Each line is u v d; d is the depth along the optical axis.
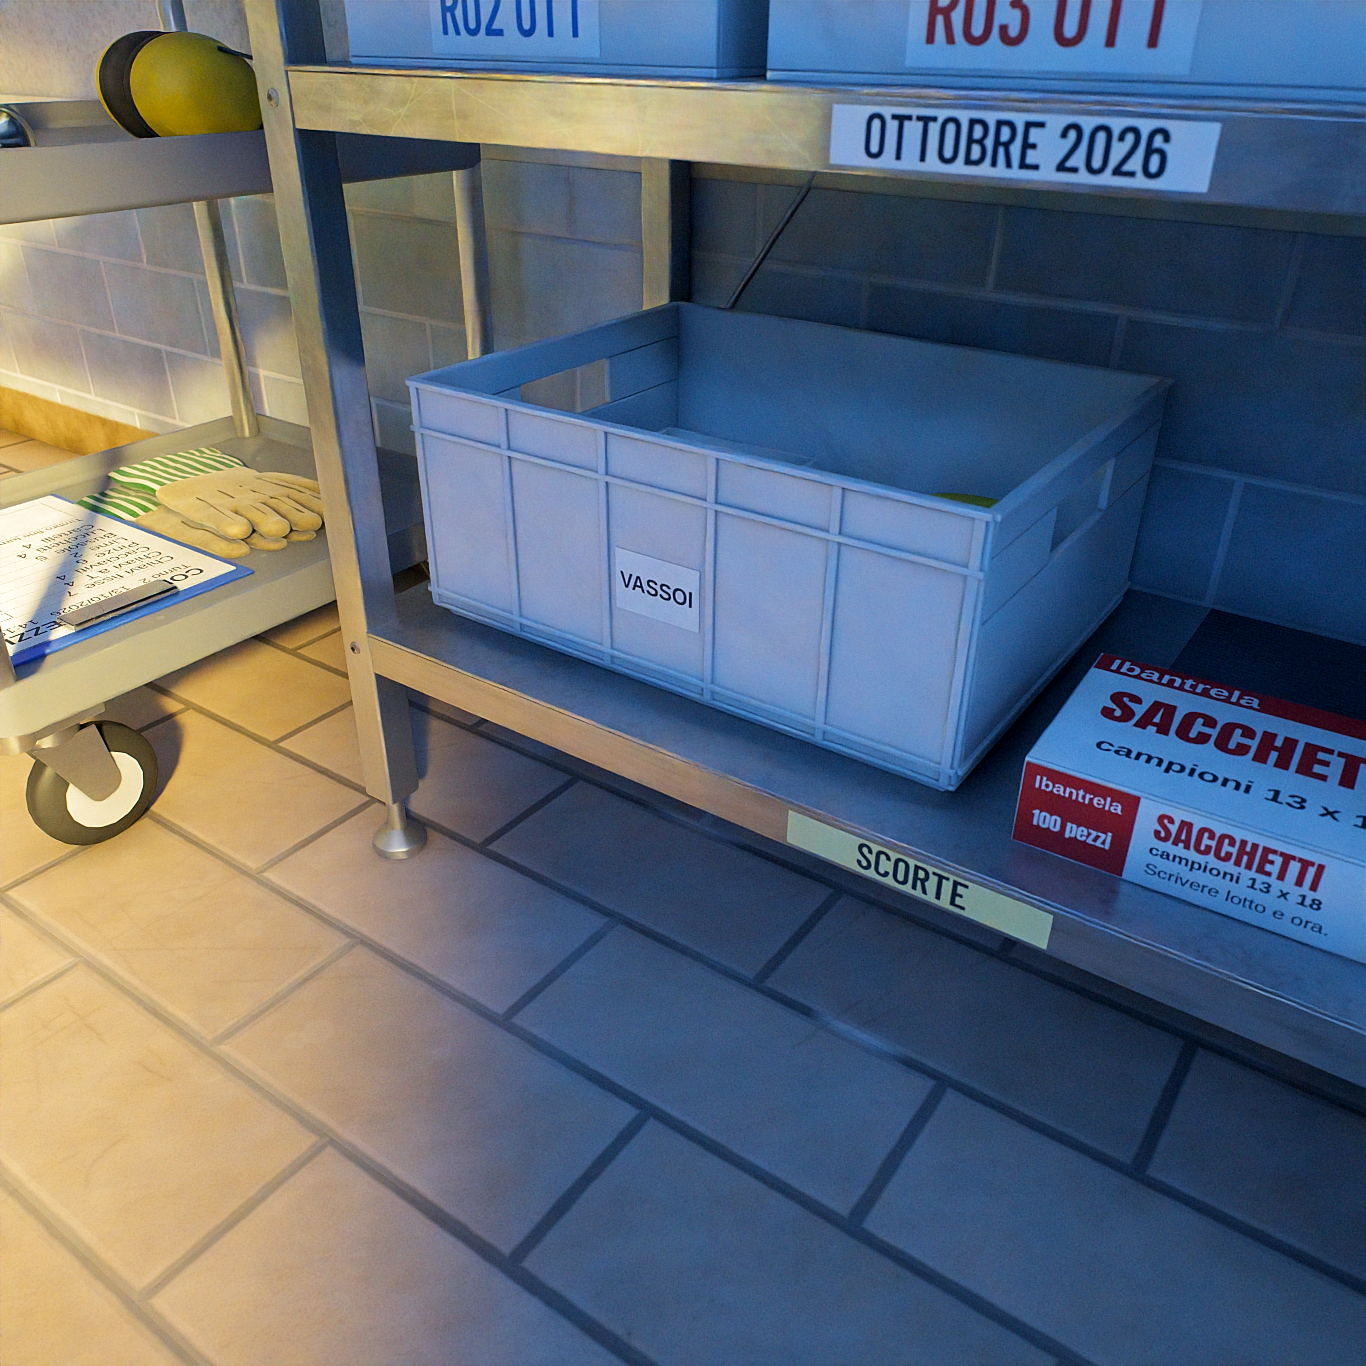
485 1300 0.596
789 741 0.691
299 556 1.044
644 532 0.686
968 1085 0.719
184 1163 0.666
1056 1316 0.591
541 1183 0.656
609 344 0.899
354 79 0.613
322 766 1.020
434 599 0.823
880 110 0.460
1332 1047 0.510
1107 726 0.609
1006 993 0.788
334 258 0.699
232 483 1.132
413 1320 0.587
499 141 0.574
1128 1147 0.681
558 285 1.087
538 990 0.787
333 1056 0.735
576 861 0.908
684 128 0.513
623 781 1.004
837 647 0.637
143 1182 0.655
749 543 0.644
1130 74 0.421
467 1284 0.603
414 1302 0.595
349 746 1.049
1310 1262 0.618
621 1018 0.765
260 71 0.651
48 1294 0.597
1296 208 0.393
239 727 1.075
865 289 0.912
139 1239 0.624
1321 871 0.523
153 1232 0.628
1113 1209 0.645
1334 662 0.776
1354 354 0.738
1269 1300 0.600
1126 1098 0.712
